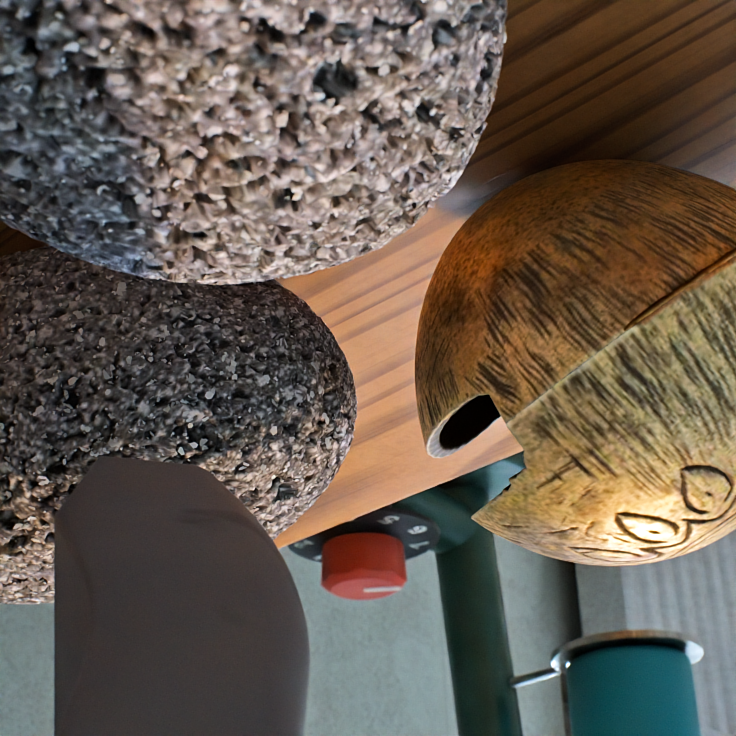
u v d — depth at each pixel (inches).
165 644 4.44
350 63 4.75
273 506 8.48
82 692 4.15
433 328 7.67
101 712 4.07
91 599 4.70
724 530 7.58
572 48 7.41
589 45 7.39
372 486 12.57
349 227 5.59
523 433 7.06
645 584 56.77
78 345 7.88
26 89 4.60
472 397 7.28
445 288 7.66
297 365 8.15
